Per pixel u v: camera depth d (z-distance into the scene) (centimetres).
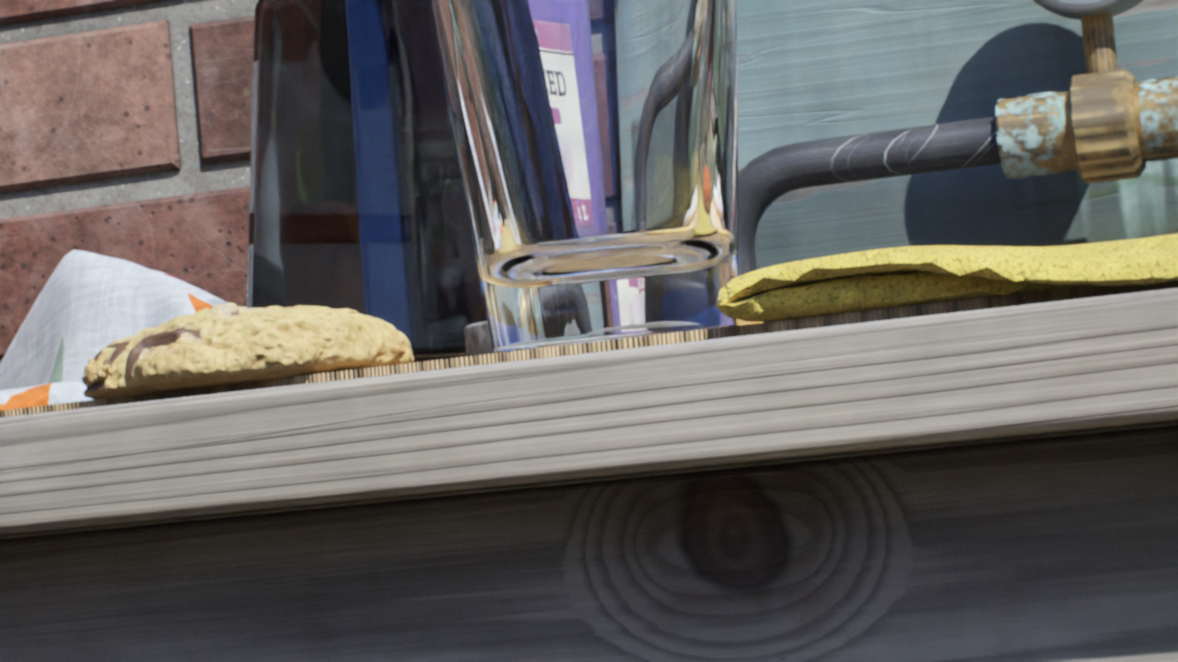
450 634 75.2
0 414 79.9
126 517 73.9
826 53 124.0
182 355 76.3
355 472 72.1
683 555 73.5
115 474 73.9
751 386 69.3
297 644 76.4
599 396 70.4
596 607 74.1
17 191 137.2
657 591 73.7
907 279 71.0
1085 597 70.7
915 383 68.2
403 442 71.8
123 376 77.9
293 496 72.6
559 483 80.4
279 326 76.8
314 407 72.4
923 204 122.7
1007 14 121.9
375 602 75.8
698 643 73.3
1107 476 70.6
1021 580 71.1
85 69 135.9
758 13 124.9
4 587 78.8
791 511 72.8
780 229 124.3
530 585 74.6
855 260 70.7
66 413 74.4
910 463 72.0
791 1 124.5
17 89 136.8
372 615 75.8
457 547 75.2
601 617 74.1
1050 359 67.4
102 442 74.0
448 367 75.3
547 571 74.5
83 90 135.9
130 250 135.2
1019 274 68.9
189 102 134.8
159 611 77.5
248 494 72.9
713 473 73.4
